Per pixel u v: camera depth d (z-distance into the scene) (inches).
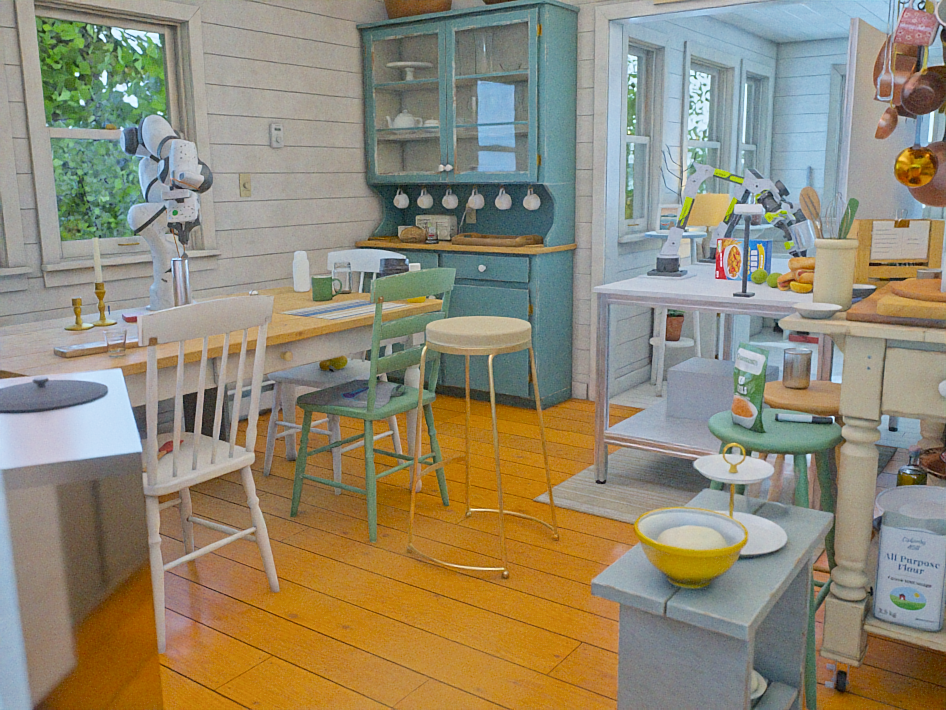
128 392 92.47
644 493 133.61
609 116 177.82
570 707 80.26
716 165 239.67
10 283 136.83
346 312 120.75
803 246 134.00
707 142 231.40
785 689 74.00
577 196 184.61
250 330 107.58
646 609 60.10
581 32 177.84
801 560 66.03
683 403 141.77
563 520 124.09
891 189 132.38
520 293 177.02
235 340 100.96
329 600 101.22
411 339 129.92
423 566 109.84
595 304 185.48
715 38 223.00
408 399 122.00
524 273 175.67
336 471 134.88
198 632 94.34
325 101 188.74
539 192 189.00
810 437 79.86
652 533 64.33
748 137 264.18
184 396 161.23
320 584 105.27
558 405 186.61
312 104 185.74
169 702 81.71
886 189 129.27
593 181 180.95
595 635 92.83
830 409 90.52
